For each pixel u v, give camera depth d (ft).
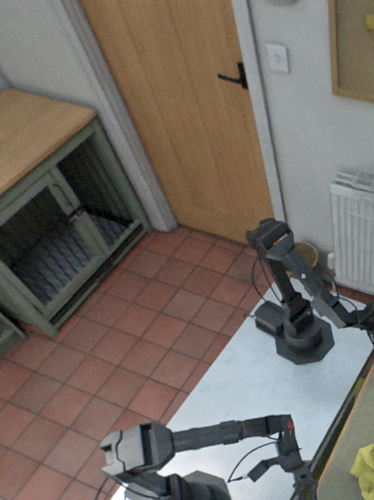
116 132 7.587
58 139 6.918
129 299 8.538
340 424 6.152
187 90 6.672
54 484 6.739
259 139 6.556
